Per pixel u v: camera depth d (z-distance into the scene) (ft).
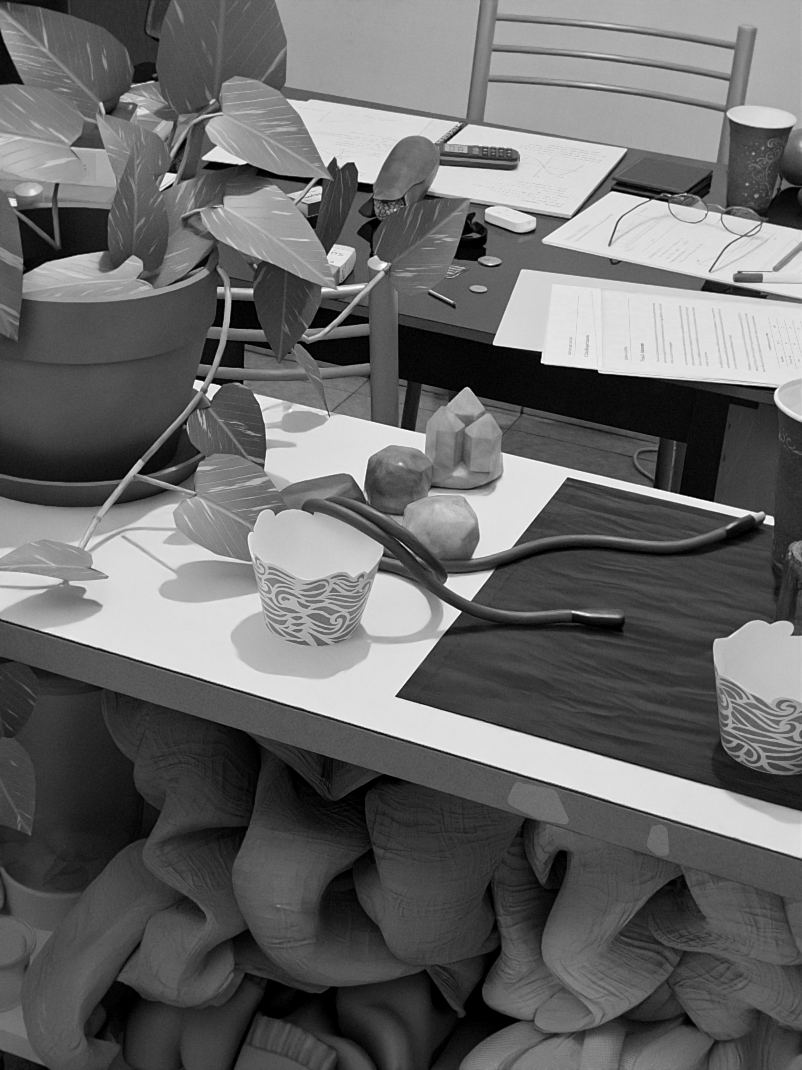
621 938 3.806
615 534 3.819
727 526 3.804
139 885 4.110
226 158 7.373
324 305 6.187
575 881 3.755
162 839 3.920
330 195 4.155
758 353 5.956
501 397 6.416
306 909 3.688
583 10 10.309
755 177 7.175
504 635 3.437
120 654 3.302
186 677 3.260
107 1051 4.004
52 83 3.885
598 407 6.290
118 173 3.874
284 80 4.006
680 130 10.377
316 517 3.469
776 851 2.926
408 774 3.152
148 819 4.866
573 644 3.425
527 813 3.083
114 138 3.887
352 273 6.507
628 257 6.703
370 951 3.827
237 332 5.754
